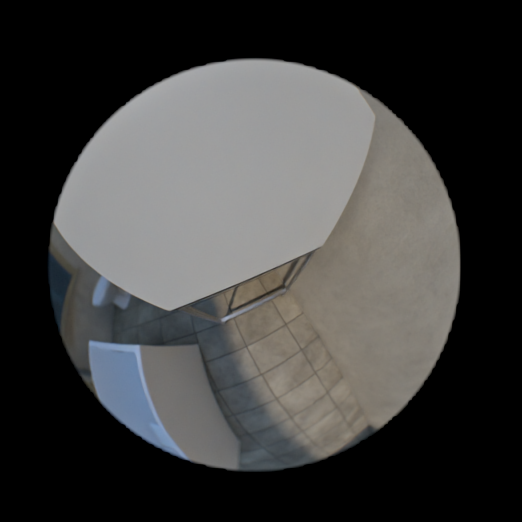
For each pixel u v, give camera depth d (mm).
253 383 718
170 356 468
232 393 635
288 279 1280
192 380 509
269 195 187
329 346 855
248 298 1290
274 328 1080
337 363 747
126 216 84
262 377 760
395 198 159
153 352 353
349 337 587
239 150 103
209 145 82
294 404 530
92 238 52
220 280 341
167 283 230
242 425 364
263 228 253
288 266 1175
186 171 96
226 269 311
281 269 1357
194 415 235
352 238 437
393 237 230
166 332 950
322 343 939
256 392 653
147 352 312
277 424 366
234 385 695
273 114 64
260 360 873
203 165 101
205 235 193
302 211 264
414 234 129
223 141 85
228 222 196
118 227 83
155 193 94
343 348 657
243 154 110
